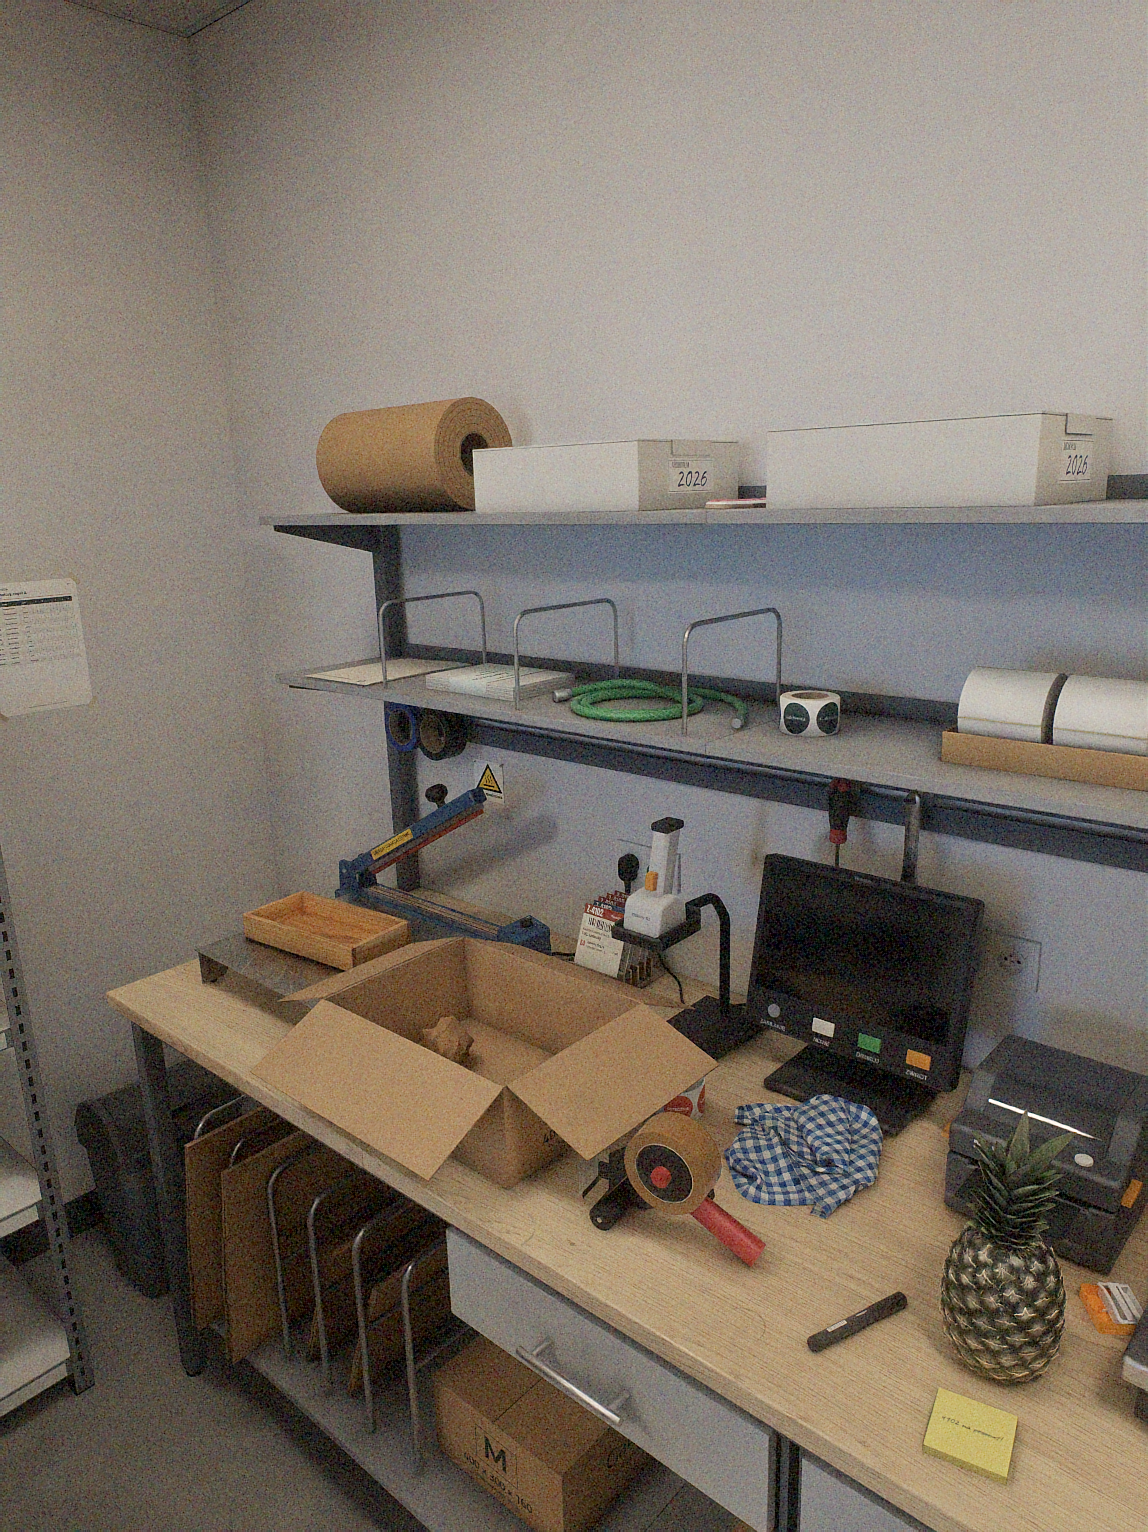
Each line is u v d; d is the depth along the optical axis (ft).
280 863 9.789
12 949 6.518
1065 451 3.957
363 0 6.844
